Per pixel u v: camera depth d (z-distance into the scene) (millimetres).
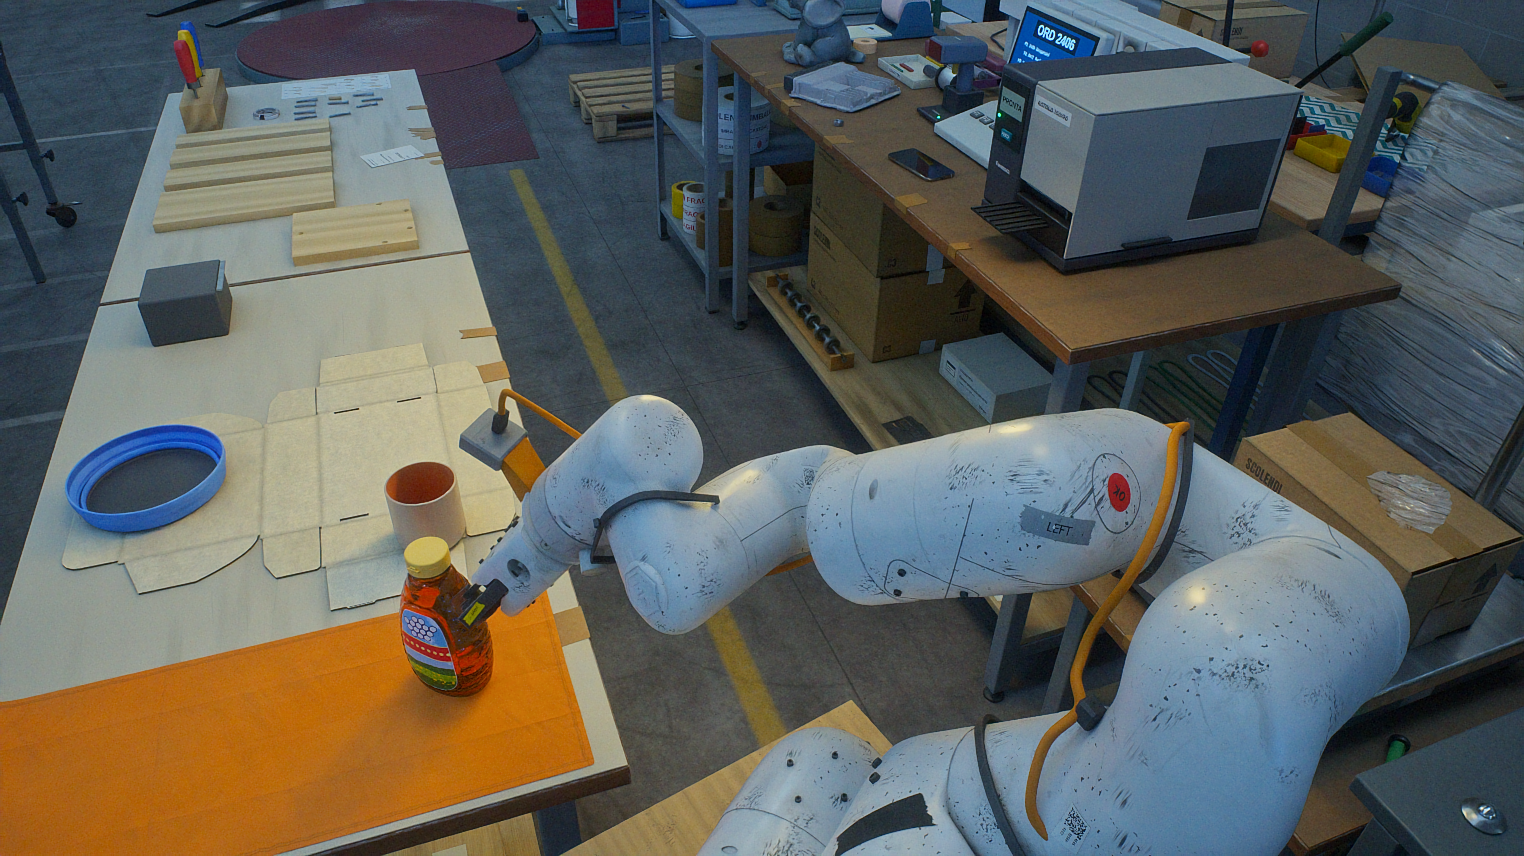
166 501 1221
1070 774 449
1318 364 1834
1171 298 1650
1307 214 1935
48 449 2735
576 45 5903
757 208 3378
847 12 3051
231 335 1550
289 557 1154
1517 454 1455
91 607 1088
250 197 1925
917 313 2769
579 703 999
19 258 3650
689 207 3474
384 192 1994
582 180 4280
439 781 923
